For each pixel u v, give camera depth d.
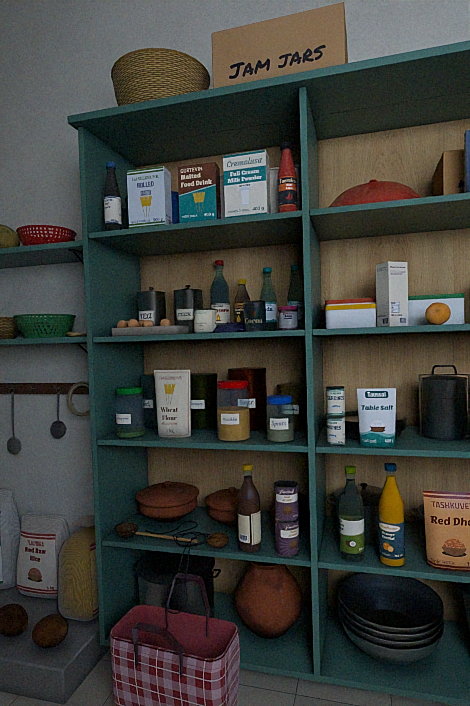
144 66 1.441
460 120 1.534
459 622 1.603
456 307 1.417
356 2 1.615
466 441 1.355
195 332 1.504
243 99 1.364
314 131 1.545
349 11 1.622
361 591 1.614
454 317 1.419
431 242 1.575
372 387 1.650
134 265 1.827
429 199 1.233
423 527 1.581
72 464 2.016
